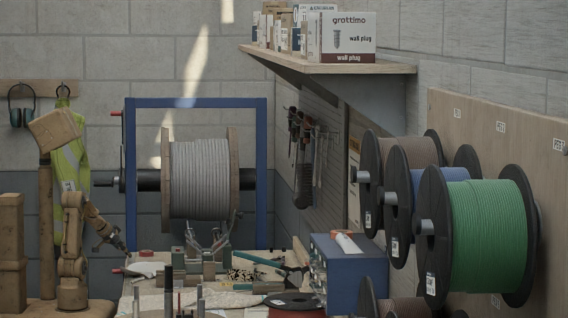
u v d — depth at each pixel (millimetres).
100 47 5881
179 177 5394
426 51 2633
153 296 4192
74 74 5884
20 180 5921
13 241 4096
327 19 2758
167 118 5961
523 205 1731
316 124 4032
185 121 5972
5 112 5872
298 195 4408
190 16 5908
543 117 1762
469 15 2268
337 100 3809
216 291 4296
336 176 3856
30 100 5878
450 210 1689
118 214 5996
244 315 3945
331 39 2765
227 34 5939
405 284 2875
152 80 5930
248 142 6019
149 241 6027
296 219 5129
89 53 5879
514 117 1904
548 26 1810
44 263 4272
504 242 1713
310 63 2763
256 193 5595
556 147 1703
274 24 3820
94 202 5973
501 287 1755
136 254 4964
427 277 1808
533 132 1808
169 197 5330
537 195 1791
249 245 6085
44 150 4156
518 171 1759
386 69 2705
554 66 1785
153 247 6033
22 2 5814
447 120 2343
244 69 5970
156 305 4060
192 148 5481
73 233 4116
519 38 1954
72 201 4118
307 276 4558
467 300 2201
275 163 6013
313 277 3404
